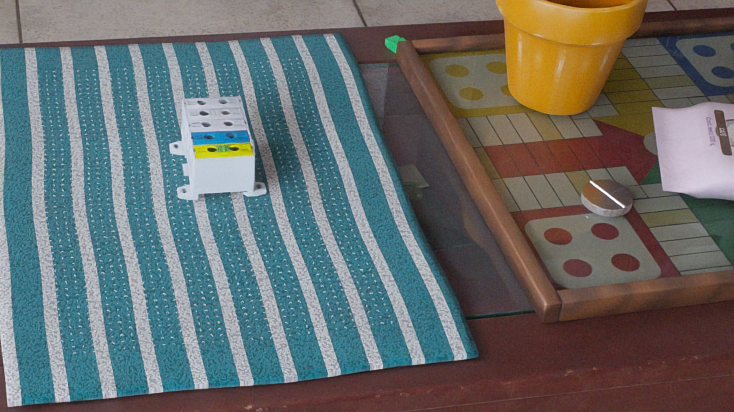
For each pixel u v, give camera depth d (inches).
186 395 42.01
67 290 45.11
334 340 44.09
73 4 95.08
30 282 45.22
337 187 50.65
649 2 101.70
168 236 47.71
